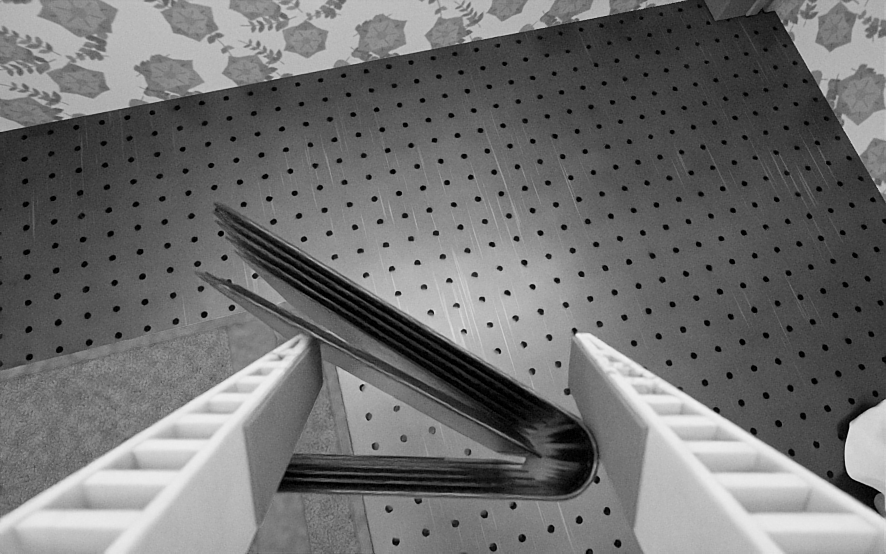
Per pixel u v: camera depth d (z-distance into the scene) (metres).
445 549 0.381
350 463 0.130
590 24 0.540
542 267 0.453
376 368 0.109
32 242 0.441
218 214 0.126
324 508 0.382
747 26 0.548
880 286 0.461
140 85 0.464
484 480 0.115
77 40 0.403
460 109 0.501
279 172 0.471
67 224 0.447
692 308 0.447
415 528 0.384
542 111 0.504
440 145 0.487
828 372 0.434
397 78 0.509
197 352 0.414
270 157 0.476
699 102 0.515
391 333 0.126
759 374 0.431
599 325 0.448
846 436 0.418
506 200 0.472
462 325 0.434
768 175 0.492
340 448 0.396
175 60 0.448
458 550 0.381
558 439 0.130
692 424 0.079
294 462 0.126
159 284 0.434
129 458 0.071
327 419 0.402
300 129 0.486
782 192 0.487
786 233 0.474
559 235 0.463
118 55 0.427
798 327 0.446
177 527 0.061
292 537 0.375
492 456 0.402
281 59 0.480
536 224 0.466
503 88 0.511
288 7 0.426
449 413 0.119
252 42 0.451
